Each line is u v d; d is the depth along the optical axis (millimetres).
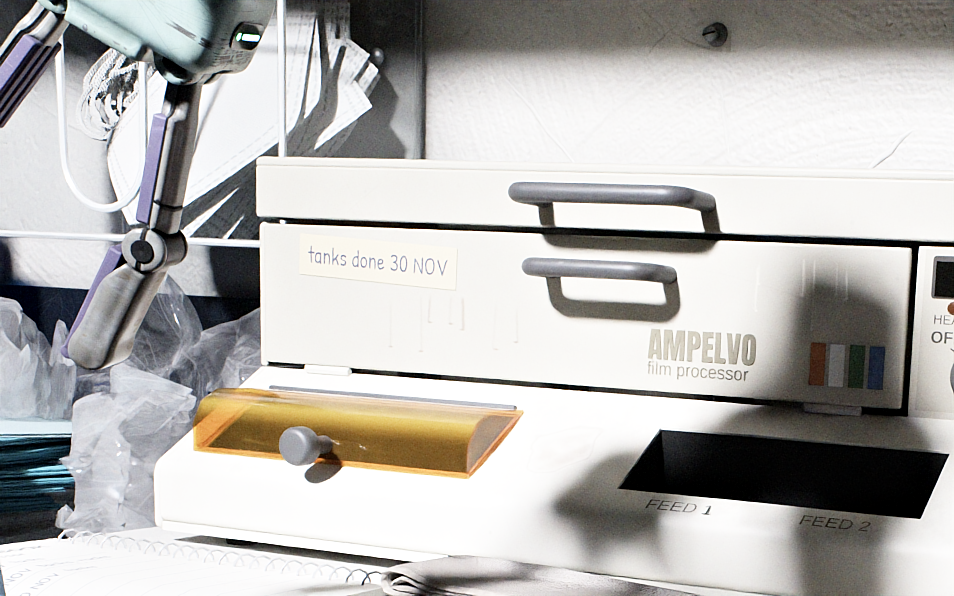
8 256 933
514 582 538
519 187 605
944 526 538
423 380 674
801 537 547
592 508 577
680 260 617
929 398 593
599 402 638
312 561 628
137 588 531
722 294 613
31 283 930
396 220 665
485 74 797
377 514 611
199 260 882
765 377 612
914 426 592
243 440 674
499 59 793
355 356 681
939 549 530
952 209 576
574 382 644
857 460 588
